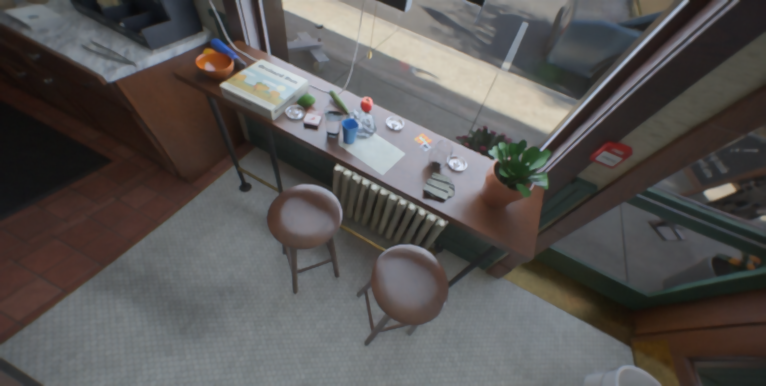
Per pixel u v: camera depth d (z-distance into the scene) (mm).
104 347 1429
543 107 3414
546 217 1416
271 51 1680
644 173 1049
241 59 1435
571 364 1734
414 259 1247
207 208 1933
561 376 1685
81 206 1811
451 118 2984
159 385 1374
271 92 1232
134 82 1399
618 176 1123
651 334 1832
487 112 3160
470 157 1286
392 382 1521
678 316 1745
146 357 1426
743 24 730
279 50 1795
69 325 1462
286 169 2238
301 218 1275
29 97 2240
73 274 1590
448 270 1958
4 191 1796
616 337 1877
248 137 2313
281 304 1656
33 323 1452
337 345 1580
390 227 1804
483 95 3351
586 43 3545
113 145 2107
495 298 1895
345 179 1665
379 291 1138
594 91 1052
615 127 990
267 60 1467
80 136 2109
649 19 3240
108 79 1298
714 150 916
